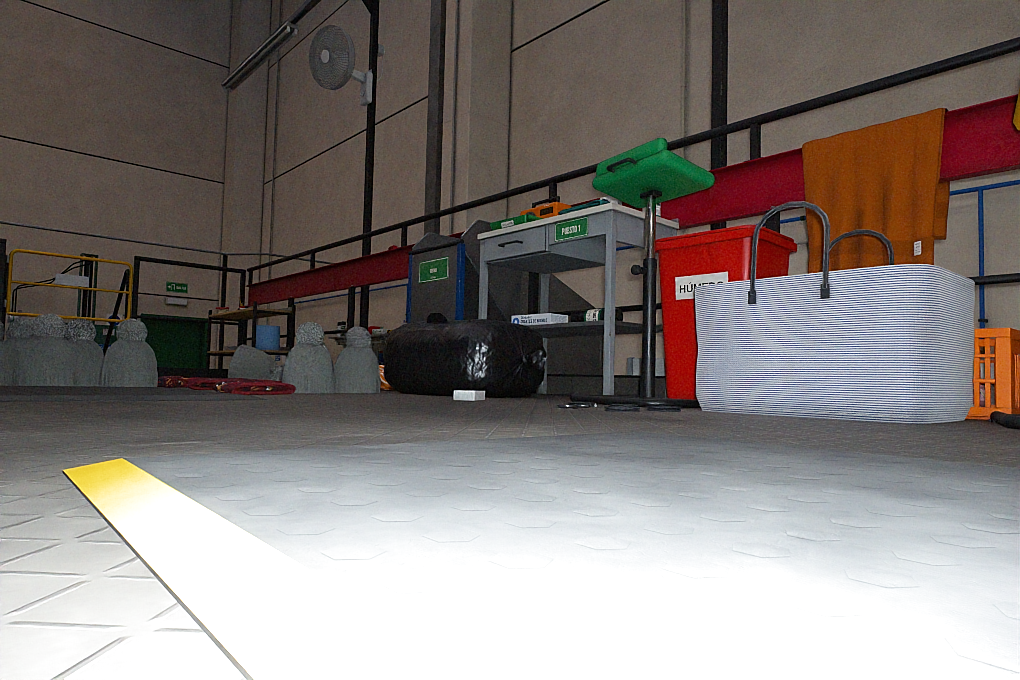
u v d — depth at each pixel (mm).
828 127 4018
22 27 9166
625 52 5253
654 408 1596
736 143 4478
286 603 179
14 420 860
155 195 10262
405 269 4392
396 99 7881
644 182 2018
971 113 2018
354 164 8597
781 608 174
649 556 222
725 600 179
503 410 1447
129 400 1470
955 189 3499
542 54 5985
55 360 2266
